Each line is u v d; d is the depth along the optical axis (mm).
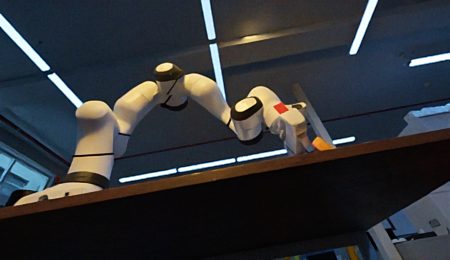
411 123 2312
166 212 445
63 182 538
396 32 2415
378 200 586
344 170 397
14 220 377
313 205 543
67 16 1996
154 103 861
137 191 368
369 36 2410
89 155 596
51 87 2384
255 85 2952
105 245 578
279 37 2275
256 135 712
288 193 452
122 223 462
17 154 3100
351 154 361
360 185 472
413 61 2695
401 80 3255
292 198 480
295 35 2282
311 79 3001
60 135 3213
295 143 547
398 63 2982
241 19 2228
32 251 534
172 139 3644
